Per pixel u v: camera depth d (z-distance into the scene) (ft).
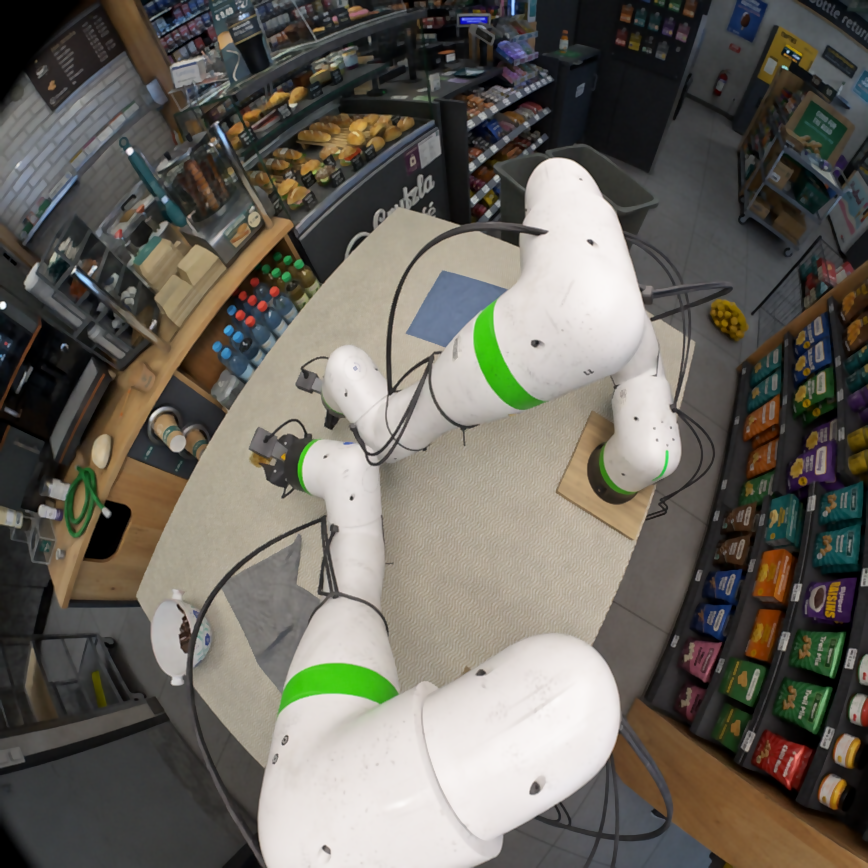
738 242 7.018
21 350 1.167
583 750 0.446
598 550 2.412
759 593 3.039
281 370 2.982
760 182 6.874
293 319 3.402
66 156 2.407
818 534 2.520
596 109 7.050
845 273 3.625
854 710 1.260
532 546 2.441
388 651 1.000
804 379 3.601
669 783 2.482
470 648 2.242
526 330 0.890
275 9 3.640
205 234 2.433
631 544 2.412
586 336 0.795
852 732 1.263
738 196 7.879
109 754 2.364
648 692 4.066
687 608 4.118
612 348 0.802
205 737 3.936
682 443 5.282
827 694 1.604
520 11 3.830
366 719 0.578
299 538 2.448
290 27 1.899
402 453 1.788
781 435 3.657
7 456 1.328
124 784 2.209
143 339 2.445
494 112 4.354
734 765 2.155
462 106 3.673
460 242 3.395
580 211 0.828
